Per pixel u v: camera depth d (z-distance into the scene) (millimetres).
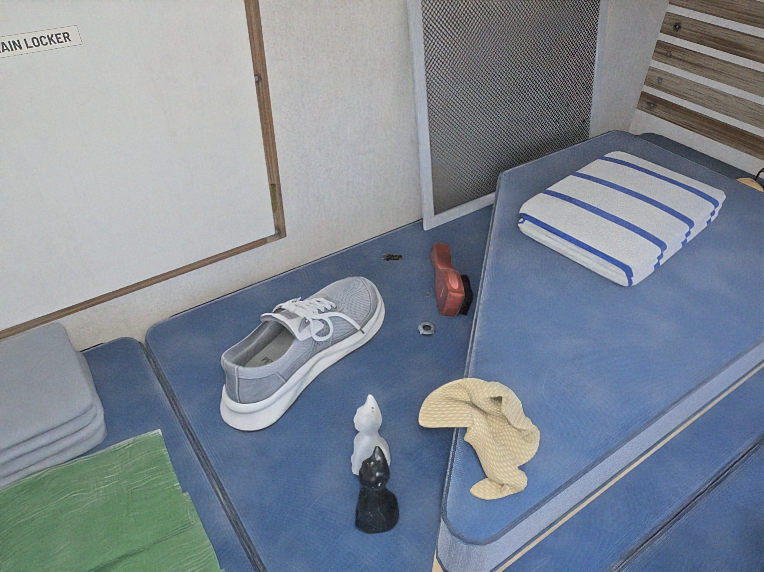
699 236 909
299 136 952
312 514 668
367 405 659
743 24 1211
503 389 621
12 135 684
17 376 702
